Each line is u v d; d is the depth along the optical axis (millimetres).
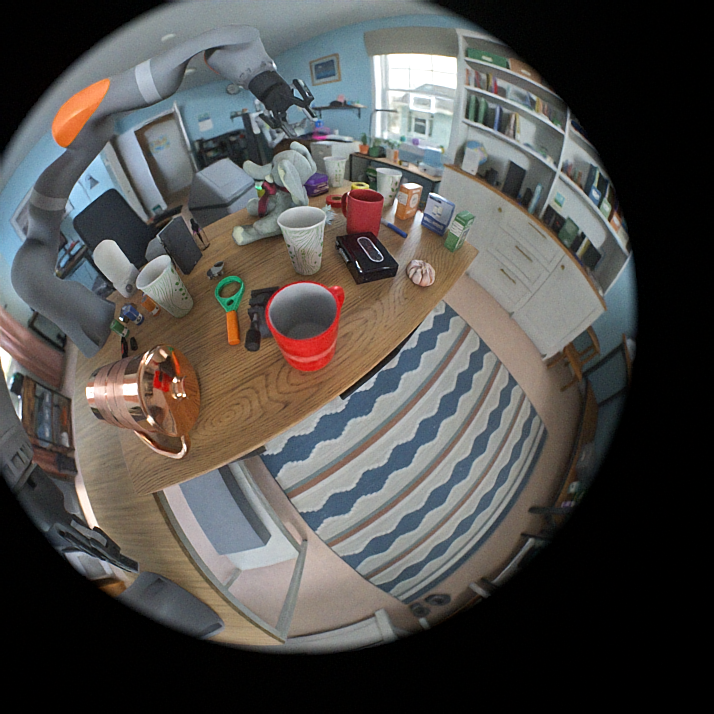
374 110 1200
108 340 423
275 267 383
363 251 339
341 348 272
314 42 698
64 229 971
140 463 182
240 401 243
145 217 2341
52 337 1162
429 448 677
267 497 650
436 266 344
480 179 713
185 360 234
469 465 549
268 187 365
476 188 768
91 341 374
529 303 740
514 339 868
